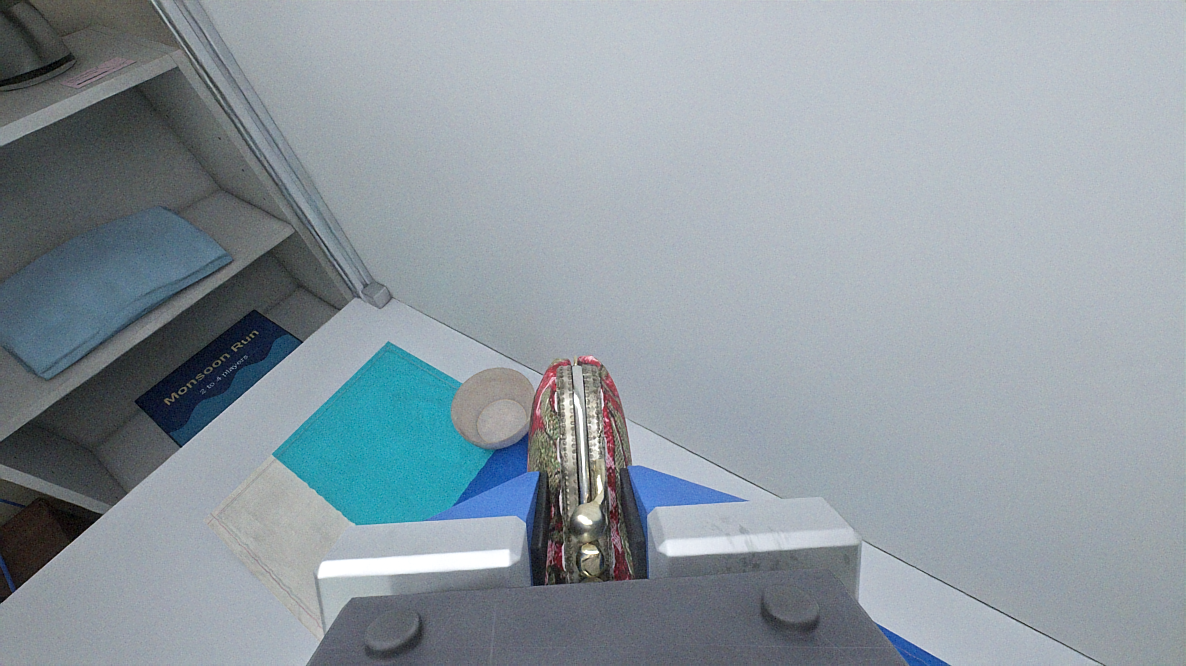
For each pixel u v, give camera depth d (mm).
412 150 425
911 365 289
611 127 288
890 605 436
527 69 292
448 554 70
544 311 502
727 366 392
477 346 670
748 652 50
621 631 54
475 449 573
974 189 205
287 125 527
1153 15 146
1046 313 225
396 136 423
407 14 314
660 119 265
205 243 884
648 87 256
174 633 483
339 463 580
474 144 371
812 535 70
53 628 498
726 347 376
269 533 535
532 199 379
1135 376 223
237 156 853
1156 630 333
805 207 255
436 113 370
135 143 924
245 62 479
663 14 225
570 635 54
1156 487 257
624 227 343
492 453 567
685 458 541
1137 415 235
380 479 561
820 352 323
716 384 420
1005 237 212
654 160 287
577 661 50
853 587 70
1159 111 159
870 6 181
